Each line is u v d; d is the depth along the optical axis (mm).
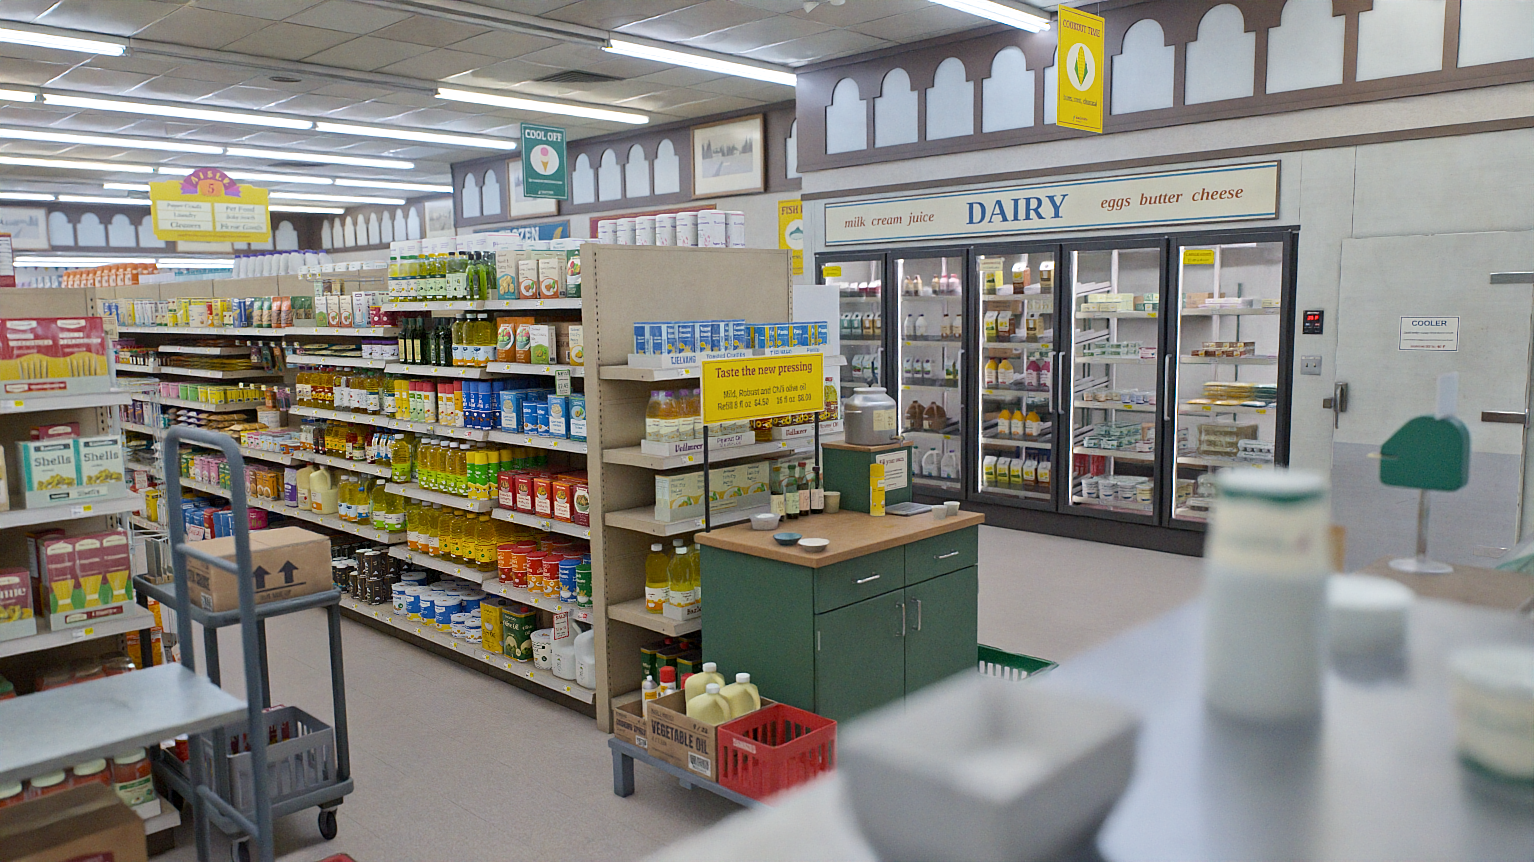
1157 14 7219
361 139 13081
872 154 8944
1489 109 6026
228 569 2482
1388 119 6369
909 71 8614
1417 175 6296
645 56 8418
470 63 9070
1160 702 980
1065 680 1040
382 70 9285
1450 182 6187
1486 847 716
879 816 668
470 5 7237
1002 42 8026
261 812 2496
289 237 22939
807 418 4768
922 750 733
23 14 7351
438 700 4965
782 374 4313
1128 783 716
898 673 4076
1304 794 796
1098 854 716
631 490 4538
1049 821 643
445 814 3851
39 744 2250
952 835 632
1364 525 6593
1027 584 6792
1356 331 6520
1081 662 1090
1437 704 964
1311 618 931
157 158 14414
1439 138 6203
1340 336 6583
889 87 8784
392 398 5821
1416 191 6307
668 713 3738
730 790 3545
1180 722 934
